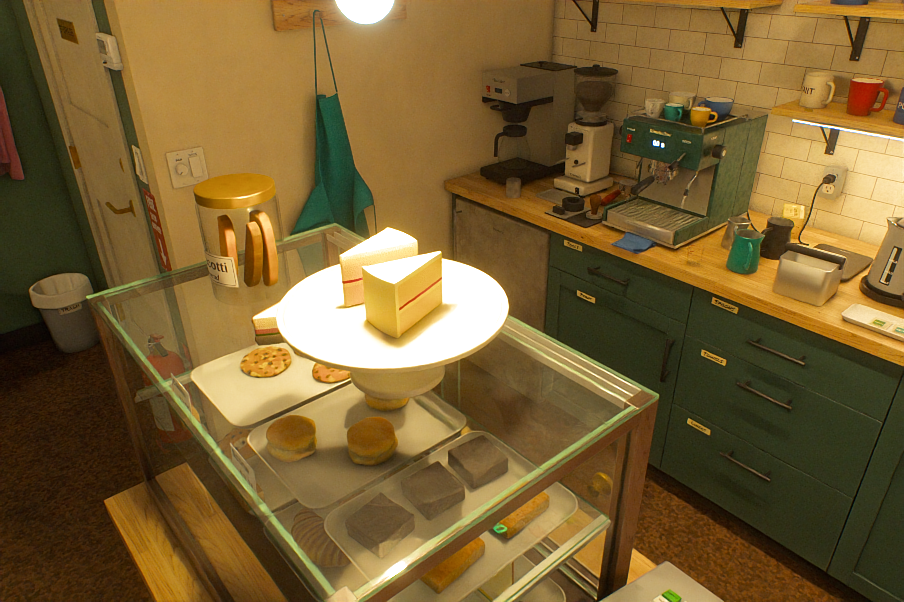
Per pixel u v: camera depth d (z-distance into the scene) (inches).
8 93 118.09
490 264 111.29
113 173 97.26
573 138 99.83
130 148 85.43
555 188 107.75
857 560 76.78
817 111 80.72
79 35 88.48
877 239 86.74
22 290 131.11
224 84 82.10
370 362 27.68
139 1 72.85
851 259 81.58
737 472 85.76
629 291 89.75
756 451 82.49
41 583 84.95
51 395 120.12
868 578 76.78
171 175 81.68
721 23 93.10
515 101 100.82
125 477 101.57
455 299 32.44
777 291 75.22
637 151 87.06
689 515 93.89
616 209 92.69
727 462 86.47
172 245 85.20
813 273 71.65
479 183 110.29
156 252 92.60
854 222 88.21
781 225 83.95
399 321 29.03
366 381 32.31
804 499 79.49
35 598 83.02
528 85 101.16
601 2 106.59
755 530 90.12
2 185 122.53
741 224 83.95
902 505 70.95
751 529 90.58
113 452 106.57
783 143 91.93
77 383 123.30
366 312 30.51
